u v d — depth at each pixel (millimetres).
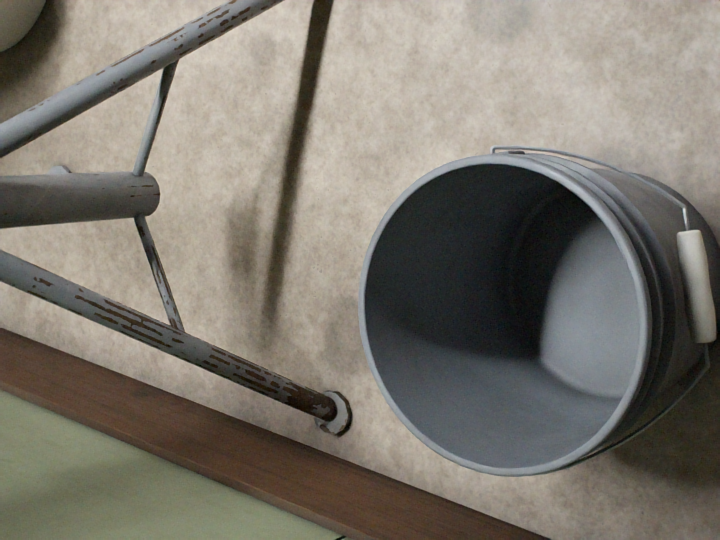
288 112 1308
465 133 1189
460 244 1082
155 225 1434
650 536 1121
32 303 1570
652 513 1117
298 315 1327
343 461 1302
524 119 1151
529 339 1160
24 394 1383
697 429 1085
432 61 1202
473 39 1174
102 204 1171
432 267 1060
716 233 1059
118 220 1468
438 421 996
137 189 1209
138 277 1458
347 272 1284
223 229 1375
